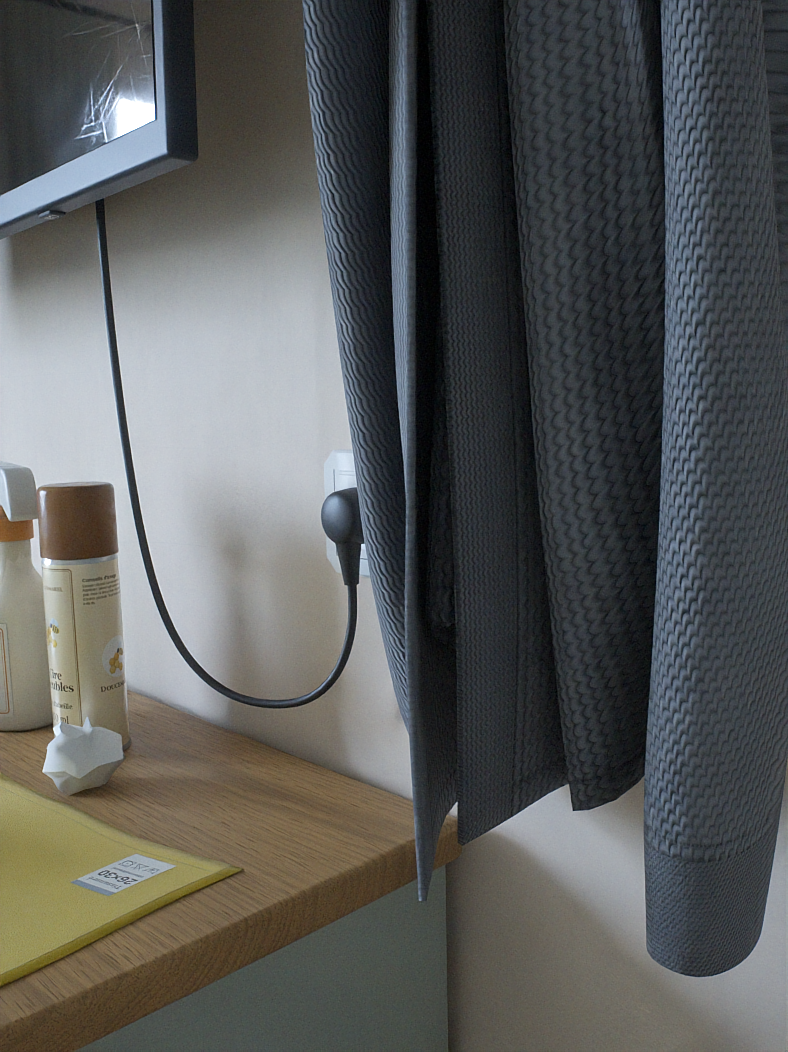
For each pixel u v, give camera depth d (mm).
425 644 413
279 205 660
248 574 732
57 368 938
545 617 376
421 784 356
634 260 326
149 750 695
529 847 553
